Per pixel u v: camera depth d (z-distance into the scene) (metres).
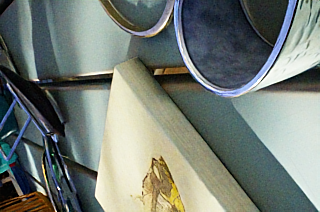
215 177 0.158
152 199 0.207
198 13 0.106
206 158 0.161
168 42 0.155
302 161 0.125
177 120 0.166
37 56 0.308
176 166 0.167
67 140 0.342
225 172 0.160
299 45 0.069
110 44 0.195
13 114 0.513
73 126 0.308
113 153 0.222
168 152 0.167
